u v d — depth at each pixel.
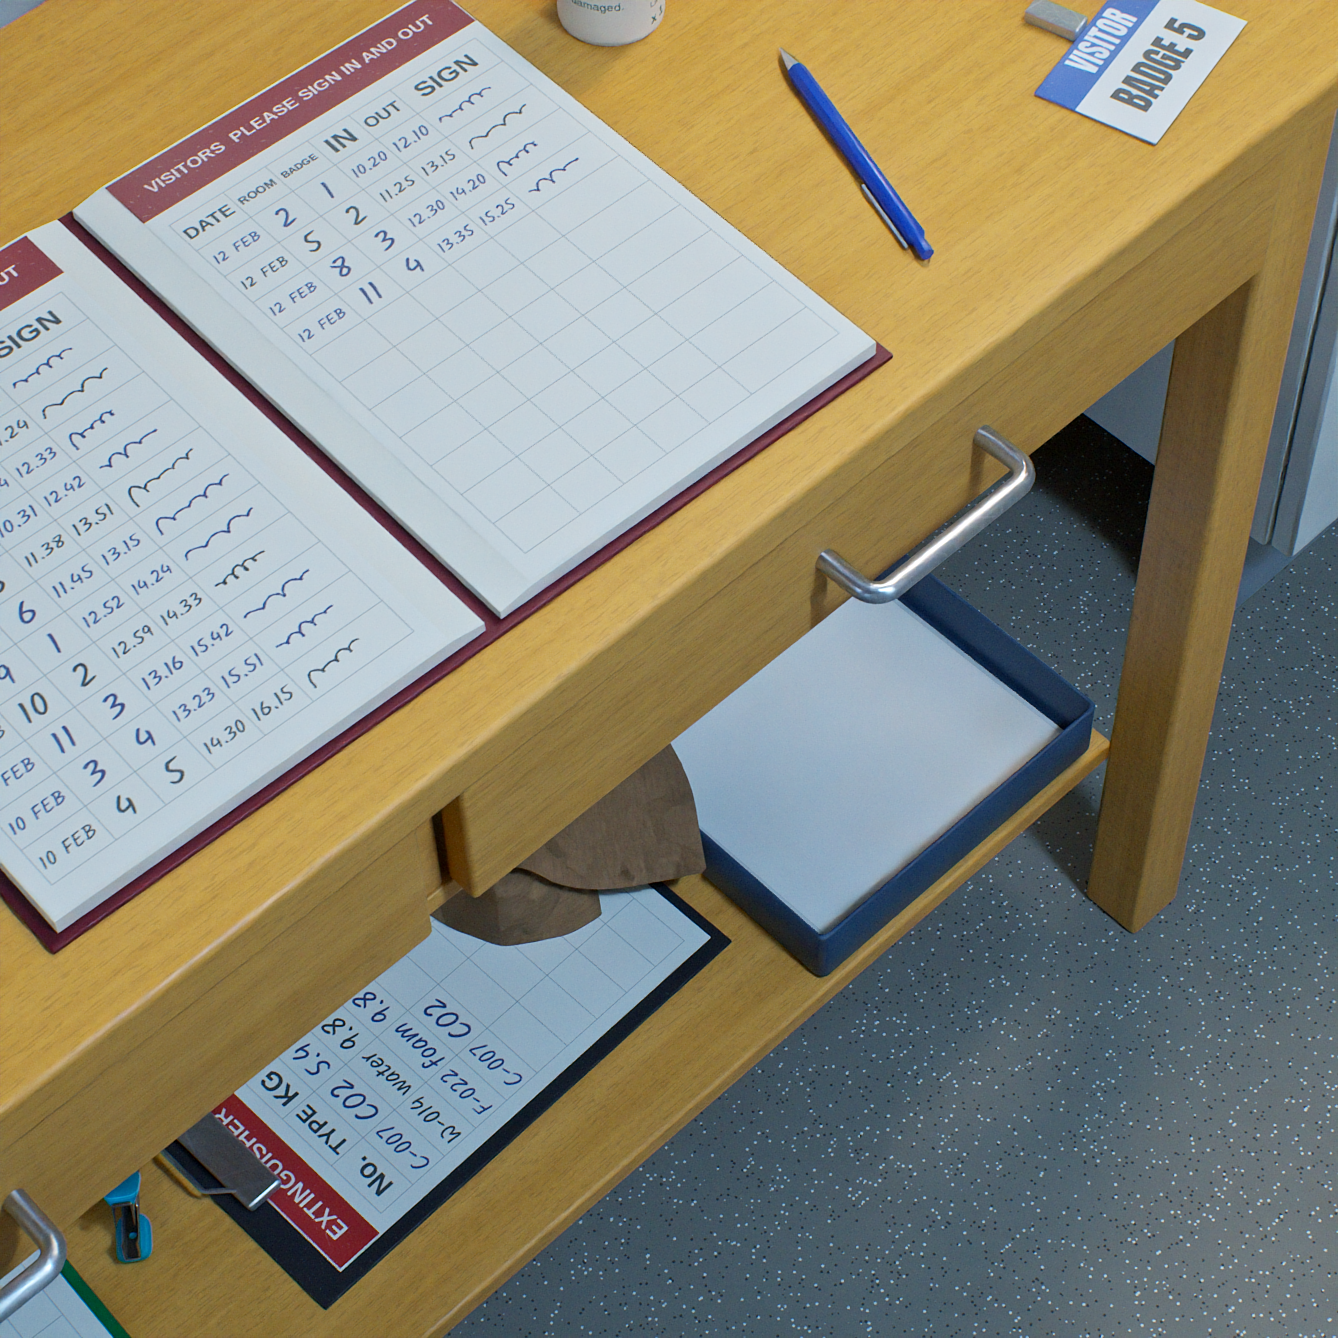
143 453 1.277
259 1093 1.766
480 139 1.379
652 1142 1.749
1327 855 2.056
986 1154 1.934
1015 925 2.030
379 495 1.265
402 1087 1.766
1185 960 2.012
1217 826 2.071
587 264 1.333
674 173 1.380
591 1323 1.874
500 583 1.235
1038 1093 1.958
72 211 1.365
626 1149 1.744
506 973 1.808
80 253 1.348
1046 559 2.207
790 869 1.841
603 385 1.293
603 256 1.336
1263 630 2.166
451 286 1.328
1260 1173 1.921
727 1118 1.953
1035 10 1.426
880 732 1.898
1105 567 2.202
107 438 1.283
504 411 1.286
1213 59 1.411
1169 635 1.775
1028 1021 1.988
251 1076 1.257
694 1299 1.882
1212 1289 1.877
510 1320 1.877
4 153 1.398
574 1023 1.787
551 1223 1.719
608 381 1.294
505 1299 1.885
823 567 1.344
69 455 1.278
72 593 1.235
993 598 2.188
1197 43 1.417
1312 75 1.406
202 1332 1.686
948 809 1.863
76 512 1.260
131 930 1.156
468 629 1.223
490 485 1.263
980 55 1.419
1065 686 1.872
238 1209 1.726
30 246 1.348
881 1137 1.943
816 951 1.783
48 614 1.230
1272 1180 1.918
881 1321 1.870
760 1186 1.925
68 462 1.276
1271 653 2.154
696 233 1.342
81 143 1.401
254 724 1.196
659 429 1.278
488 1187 1.733
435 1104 1.759
